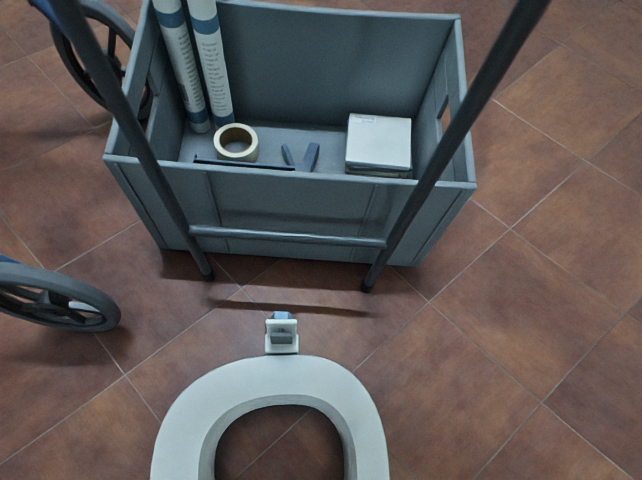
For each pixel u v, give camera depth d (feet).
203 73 2.041
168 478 1.435
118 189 2.338
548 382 1.983
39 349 1.941
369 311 2.097
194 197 1.674
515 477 1.801
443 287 2.173
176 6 1.777
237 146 2.352
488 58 0.832
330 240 1.608
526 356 2.033
